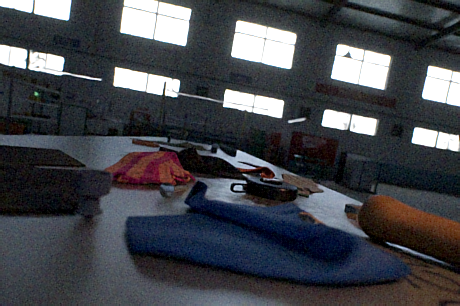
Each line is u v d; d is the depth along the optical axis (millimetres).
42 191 267
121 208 267
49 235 183
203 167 605
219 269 177
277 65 13960
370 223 299
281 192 443
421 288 202
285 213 337
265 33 13700
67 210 229
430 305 178
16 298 118
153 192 356
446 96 15259
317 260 206
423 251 271
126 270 156
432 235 263
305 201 488
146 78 13242
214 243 183
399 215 285
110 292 134
